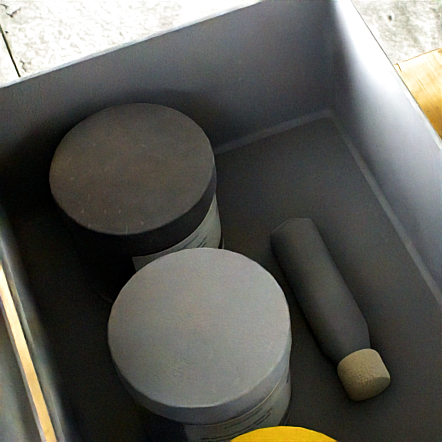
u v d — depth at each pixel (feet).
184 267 1.648
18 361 1.474
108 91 1.869
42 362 1.537
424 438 1.740
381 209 1.989
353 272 1.920
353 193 2.014
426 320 1.857
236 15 1.840
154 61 1.854
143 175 1.752
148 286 1.634
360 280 1.910
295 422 1.772
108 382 1.838
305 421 1.772
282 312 1.592
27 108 1.830
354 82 1.932
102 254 1.780
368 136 1.967
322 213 1.994
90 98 1.866
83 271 1.965
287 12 1.879
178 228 1.724
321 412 1.778
